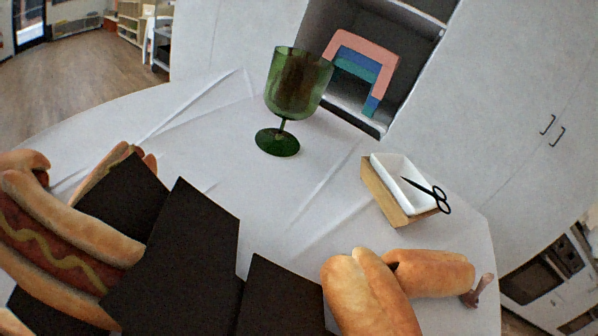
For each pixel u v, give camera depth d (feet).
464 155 2.378
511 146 1.941
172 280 0.287
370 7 3.080
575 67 0.917
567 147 1.381
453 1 2.734
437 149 2.556
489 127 2.033
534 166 1.812
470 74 1.894
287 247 0.638
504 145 1.997
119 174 0.402
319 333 0.401
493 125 1.991
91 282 0.184
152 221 0.452
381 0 2.156
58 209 0.174
